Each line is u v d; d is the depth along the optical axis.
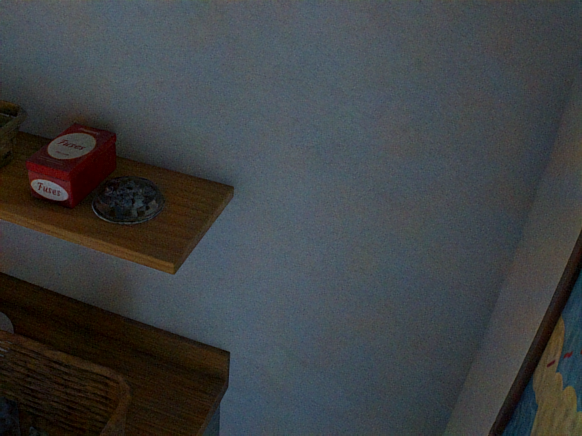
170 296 1.281
